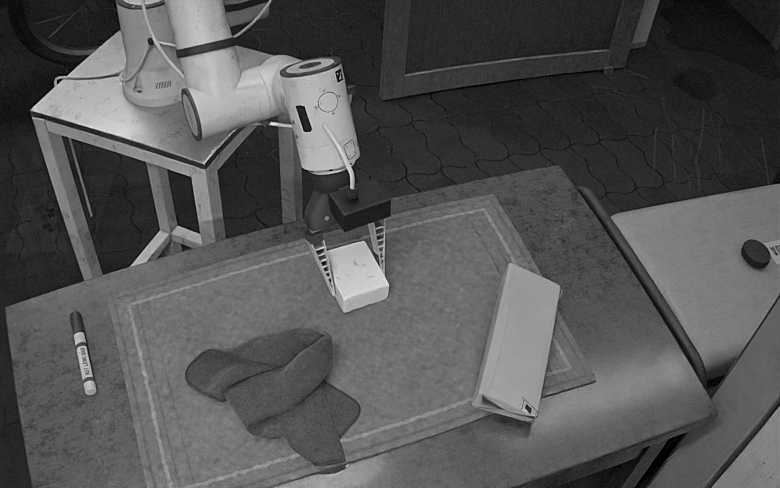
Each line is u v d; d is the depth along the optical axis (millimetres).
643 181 2411
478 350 1157
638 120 2555
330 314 1188
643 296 1230
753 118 2621
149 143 1337
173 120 1365
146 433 1094
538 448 1103
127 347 1155
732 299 1551
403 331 1178
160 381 1131
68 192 1585
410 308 1197
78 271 2182
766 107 2662
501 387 1092
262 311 1188
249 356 1113
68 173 1553
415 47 2364
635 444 1112
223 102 1036
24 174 2365
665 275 1569
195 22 976
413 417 1115
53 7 2826
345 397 1123
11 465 1910
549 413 1128
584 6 2384
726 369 1536
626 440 1113
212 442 1090
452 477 1081
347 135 1030
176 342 1160
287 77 977
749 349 1112
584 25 2461
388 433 1103
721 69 2754
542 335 1146
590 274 1245
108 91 1408
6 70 2631
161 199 1961
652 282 1486
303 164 1062
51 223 2266
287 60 1062
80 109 1384
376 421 1110
